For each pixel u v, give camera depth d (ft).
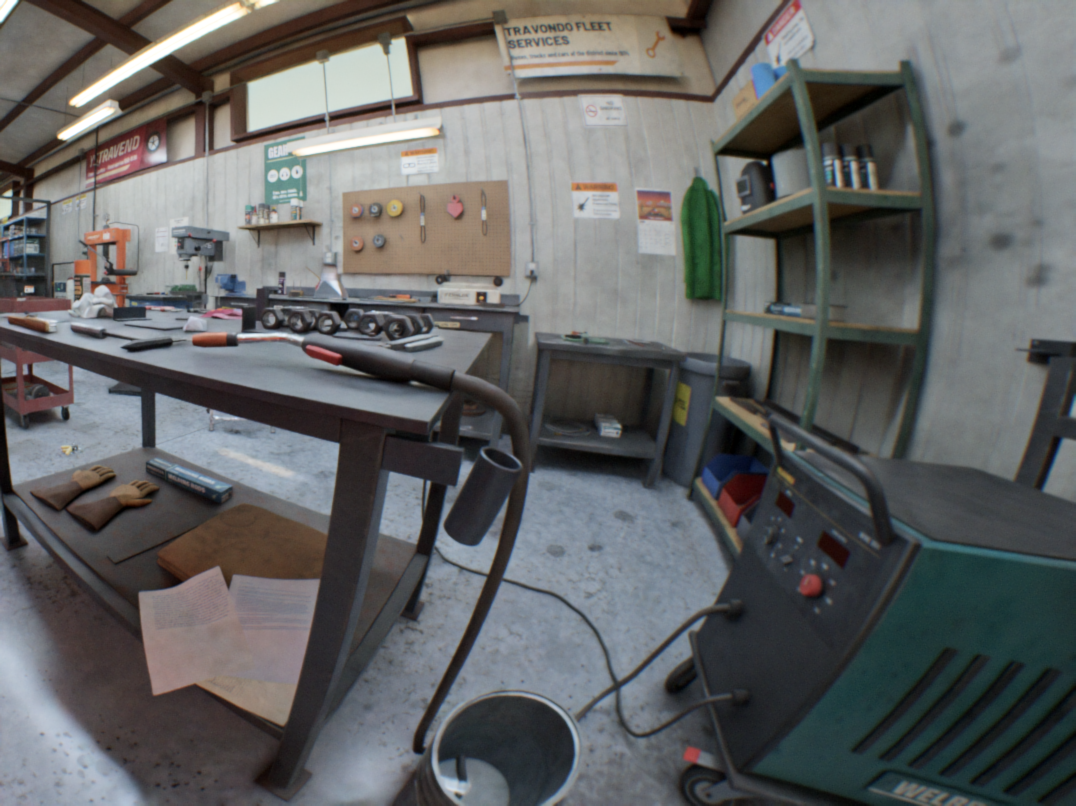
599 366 5.968
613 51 4.687
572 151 6.046
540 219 6.796
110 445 7.865
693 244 4.035
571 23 5.265
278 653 2.101
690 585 1.565
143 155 15.937
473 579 3.411
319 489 6.030
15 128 19.504
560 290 6.594
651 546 2.593
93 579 2.955
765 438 1.300
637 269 5.268
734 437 2.595
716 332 3.738
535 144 6.641
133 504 4.109
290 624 2.256
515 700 1.208
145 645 2.289
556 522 3.992
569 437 5.363
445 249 8.368
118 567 3.094
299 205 10.892
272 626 2.277
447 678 1.200
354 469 1.317
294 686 1.842
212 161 13.388
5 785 1.340
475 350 2.133
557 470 5.439
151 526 3.773
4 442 4.275
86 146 20.189
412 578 2.781
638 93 4.520
